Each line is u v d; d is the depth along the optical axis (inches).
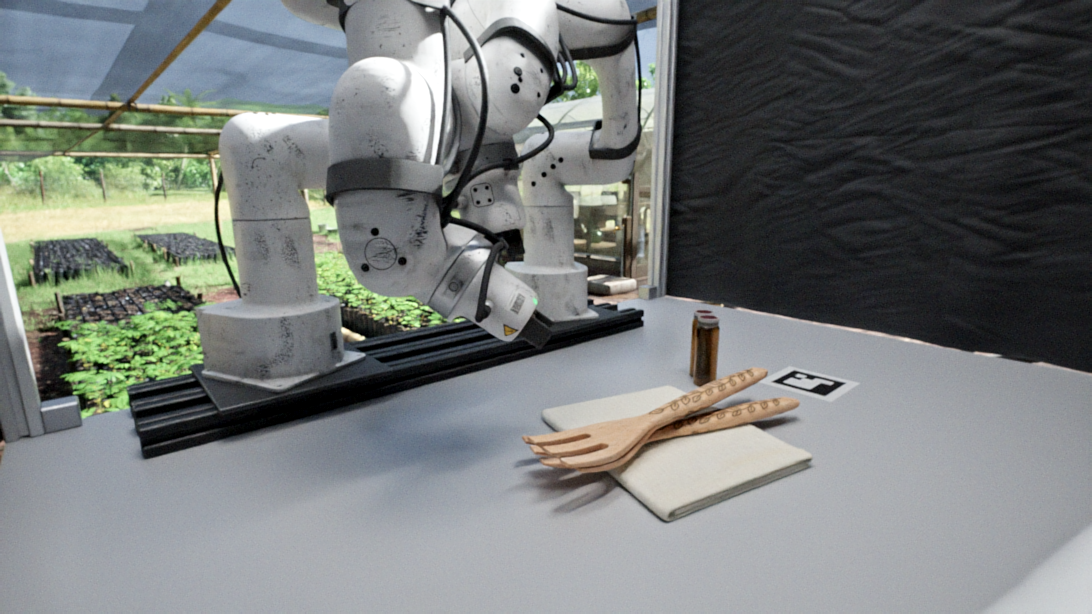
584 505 16.82
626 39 25.68
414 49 16.16
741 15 39.02
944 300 31.90
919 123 31.95
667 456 18.87
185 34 141.03
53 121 260.95
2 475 18.89
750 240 41.01
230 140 21.72
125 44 143.49
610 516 16.25
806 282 38.07
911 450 20.03
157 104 229.21
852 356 30.70
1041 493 17.22
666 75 42.37
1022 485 17.68
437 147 15.37
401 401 24.97
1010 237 29.45
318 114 271.32
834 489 17.56
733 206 41.79
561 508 16.67
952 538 15.11
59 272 257.32
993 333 30.63
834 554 14.51
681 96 43.44
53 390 126.53
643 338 34.60
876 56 33.07
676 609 12.70
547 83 19.31
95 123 273.77
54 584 13.69
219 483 18.25
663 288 46.62
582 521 16.03
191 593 13.34
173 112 226.38
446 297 17.62
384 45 15.94
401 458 19.80
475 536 15.39
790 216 38.32
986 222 29.90
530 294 18.47
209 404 21.77
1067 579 13.53
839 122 35.00
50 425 22.04
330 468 19.15
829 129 35.47
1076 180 27.36
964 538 15.11
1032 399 24.52
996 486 17.64
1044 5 27.09
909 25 31.63
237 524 16.04
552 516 16.28
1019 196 28.94
